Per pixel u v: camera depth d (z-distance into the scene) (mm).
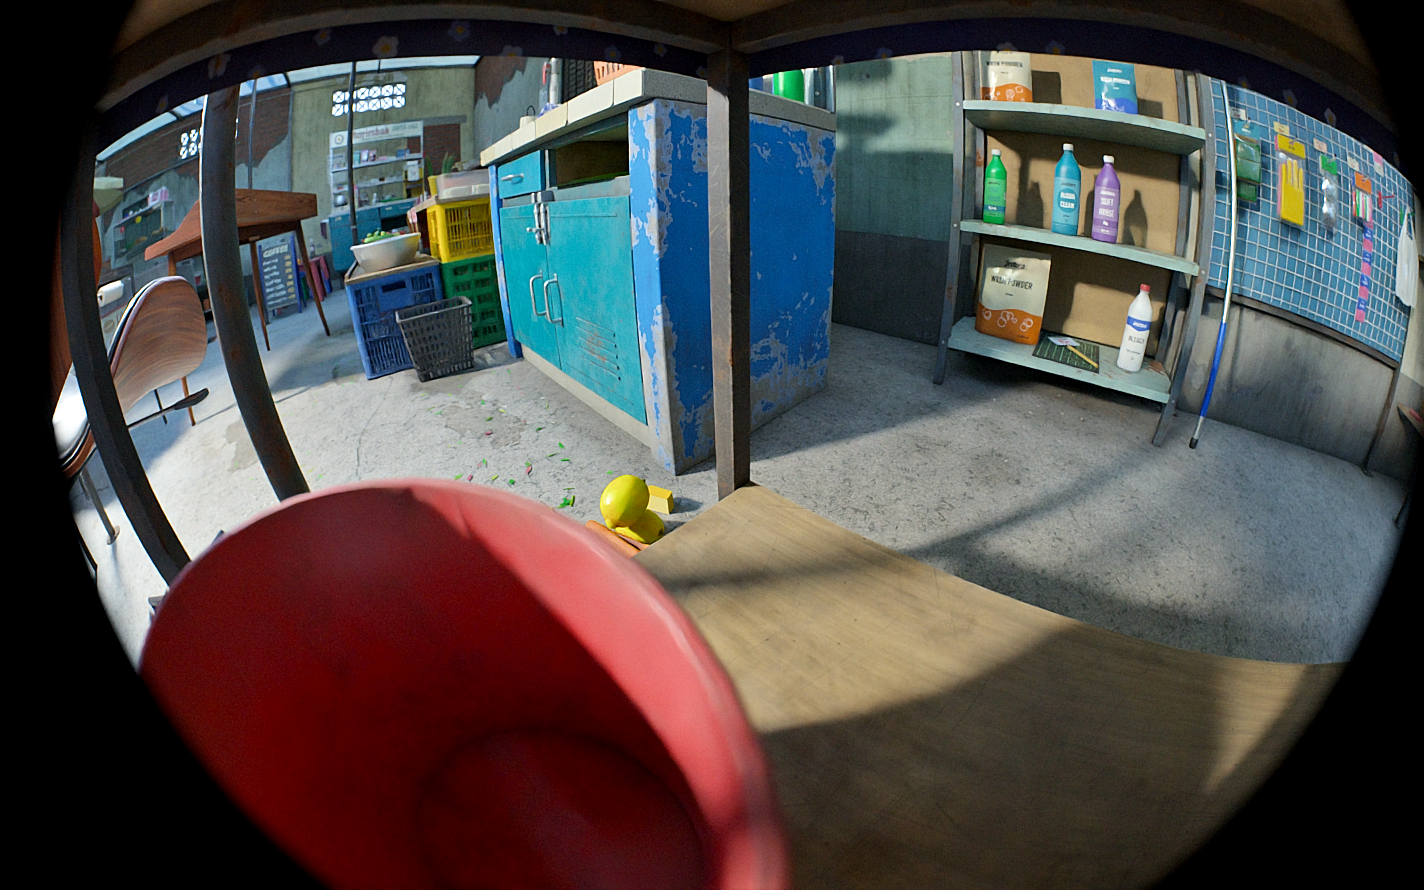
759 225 915
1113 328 1096
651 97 652
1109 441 876
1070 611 451
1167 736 92
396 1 144
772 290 997
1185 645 279
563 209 971
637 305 818
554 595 154
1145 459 765
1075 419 1009
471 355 1415
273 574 93
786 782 172
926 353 1555
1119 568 493
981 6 199
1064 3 159
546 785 149
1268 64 76
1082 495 707
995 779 139
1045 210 1185
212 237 166
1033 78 1066
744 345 449
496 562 158
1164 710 117
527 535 149
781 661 273
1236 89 511
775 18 304
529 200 1163
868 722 212
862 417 1118
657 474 893
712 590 346
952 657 254
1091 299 1138
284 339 1750
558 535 141
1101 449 850
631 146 720
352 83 1868
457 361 1377
